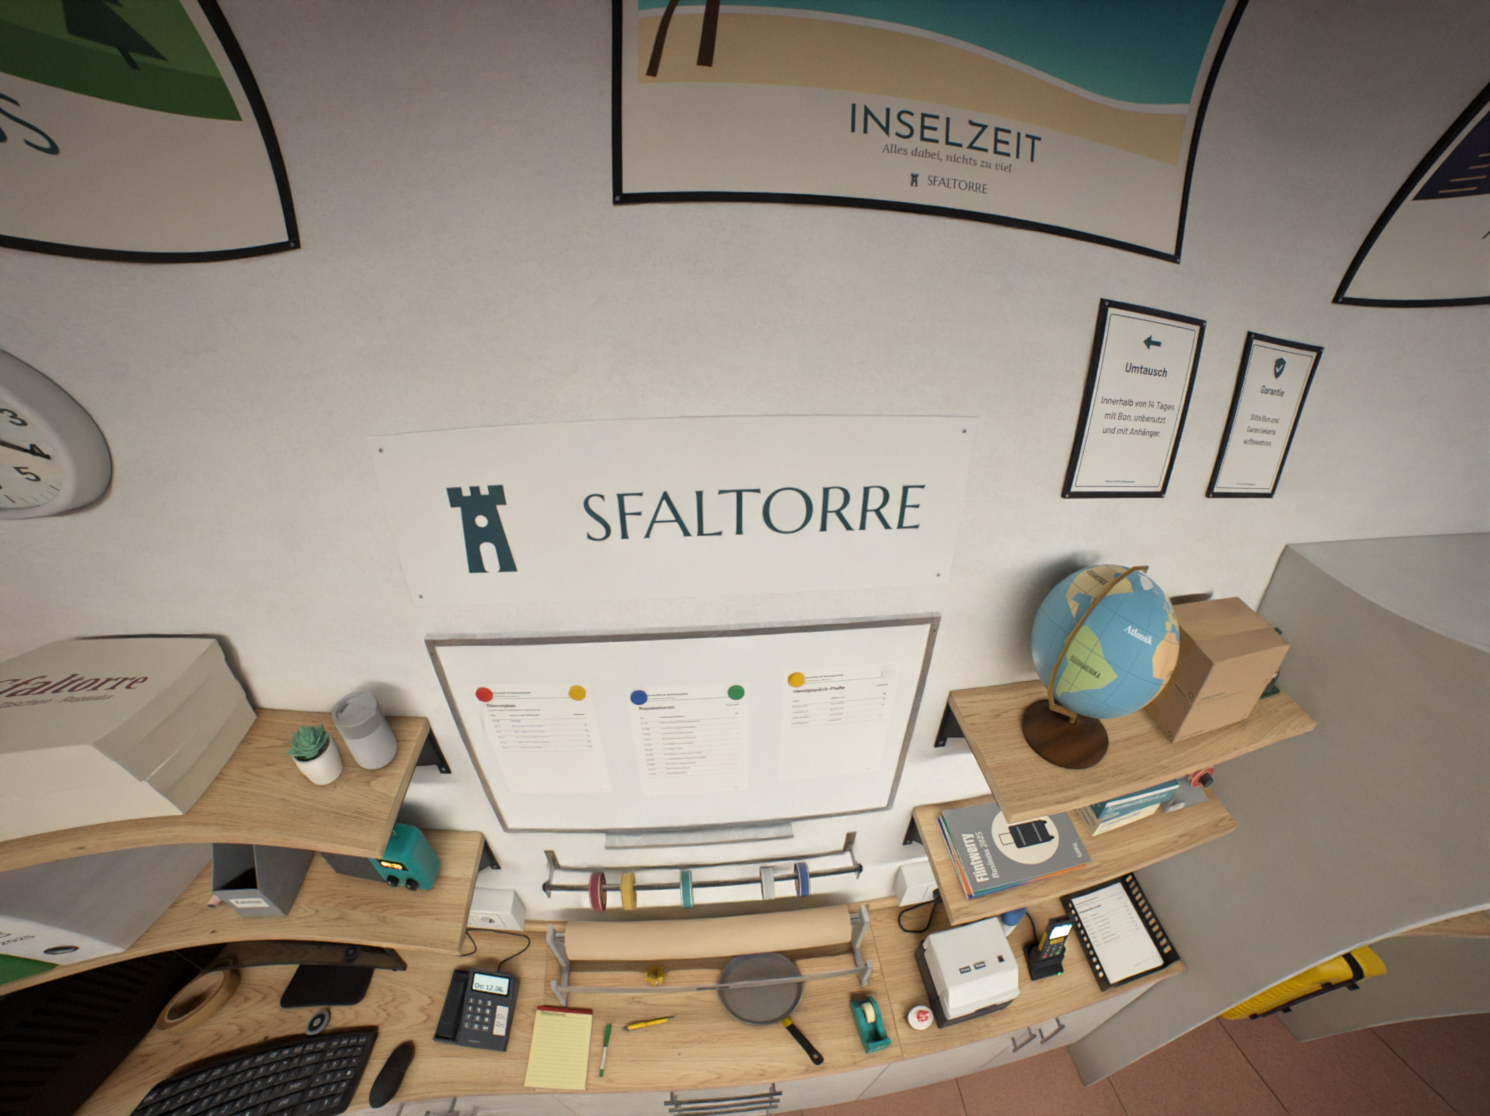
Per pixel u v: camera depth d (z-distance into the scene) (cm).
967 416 80.2
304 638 85.9
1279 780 101.2
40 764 60.1
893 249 68.4
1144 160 62.9
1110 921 136.3
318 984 112.7
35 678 69.4
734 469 79.7
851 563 89.5
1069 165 63.3
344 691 92.4
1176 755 89.3
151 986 105.2
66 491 62.9
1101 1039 149.6
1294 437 89.6
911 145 61.5
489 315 66.5
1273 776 103.0
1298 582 99.8
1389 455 95.5
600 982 127.6
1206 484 92.2
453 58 50.2
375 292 62.3
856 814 122.1
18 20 46.0
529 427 73.2
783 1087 120.8
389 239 59.5
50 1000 93.5
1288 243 70.3
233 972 112.0
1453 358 84.9
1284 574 104.0
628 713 99.5
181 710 71.2
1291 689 100.5
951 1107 153.4
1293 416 86.4
